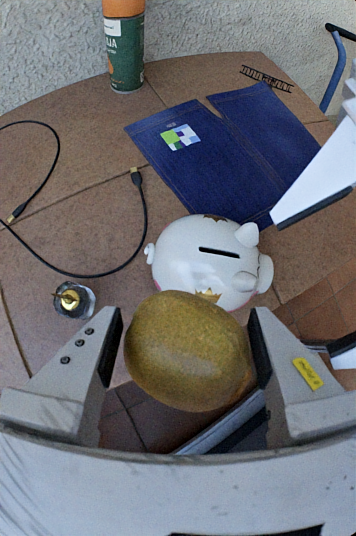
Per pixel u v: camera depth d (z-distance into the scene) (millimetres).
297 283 310
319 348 925
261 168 343
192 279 213
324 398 59
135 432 1028
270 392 76
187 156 339
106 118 353
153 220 318
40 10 197
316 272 315
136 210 320
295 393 65
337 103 757
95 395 77
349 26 316
